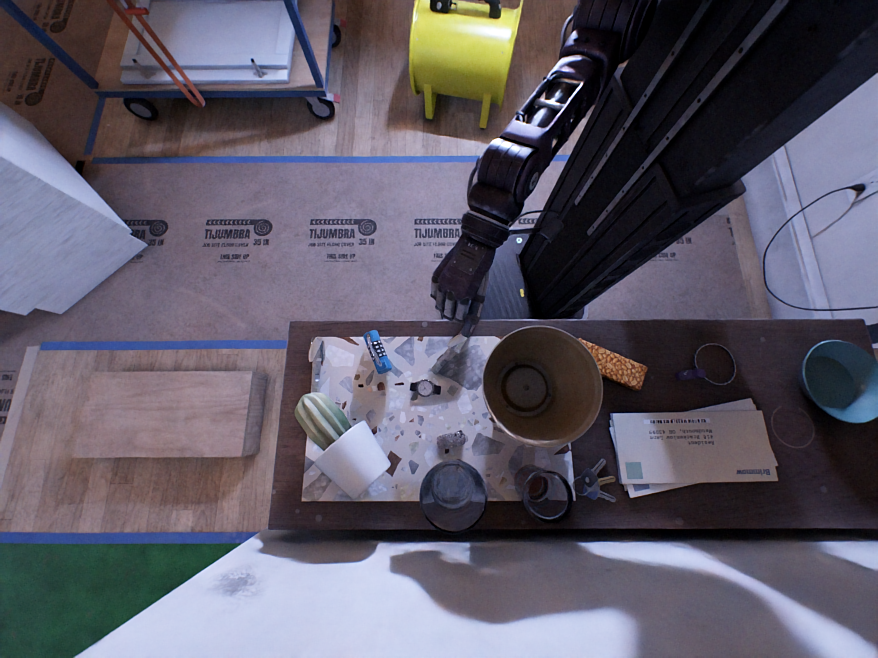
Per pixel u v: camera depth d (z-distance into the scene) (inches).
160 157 62.93
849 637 11.67
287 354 22.50
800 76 12.77
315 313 55.90
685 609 13.33
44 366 53.96
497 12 49.55
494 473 20.66
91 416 47.98
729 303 56.15
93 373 49.40
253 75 56.69
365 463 17.91
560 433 18.60
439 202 60.64
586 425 17.49
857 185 43.72
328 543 19.98
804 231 50.90
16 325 55.52
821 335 22.73
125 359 54.20
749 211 59.65
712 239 58.85
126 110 65.44
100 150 63.34
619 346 22.58
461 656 10.83
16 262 46.66
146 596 46.52
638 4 15.73
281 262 58.02
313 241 58.92
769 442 21.15
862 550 18.78
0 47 69.13
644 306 56.06
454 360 22.27
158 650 11.15
